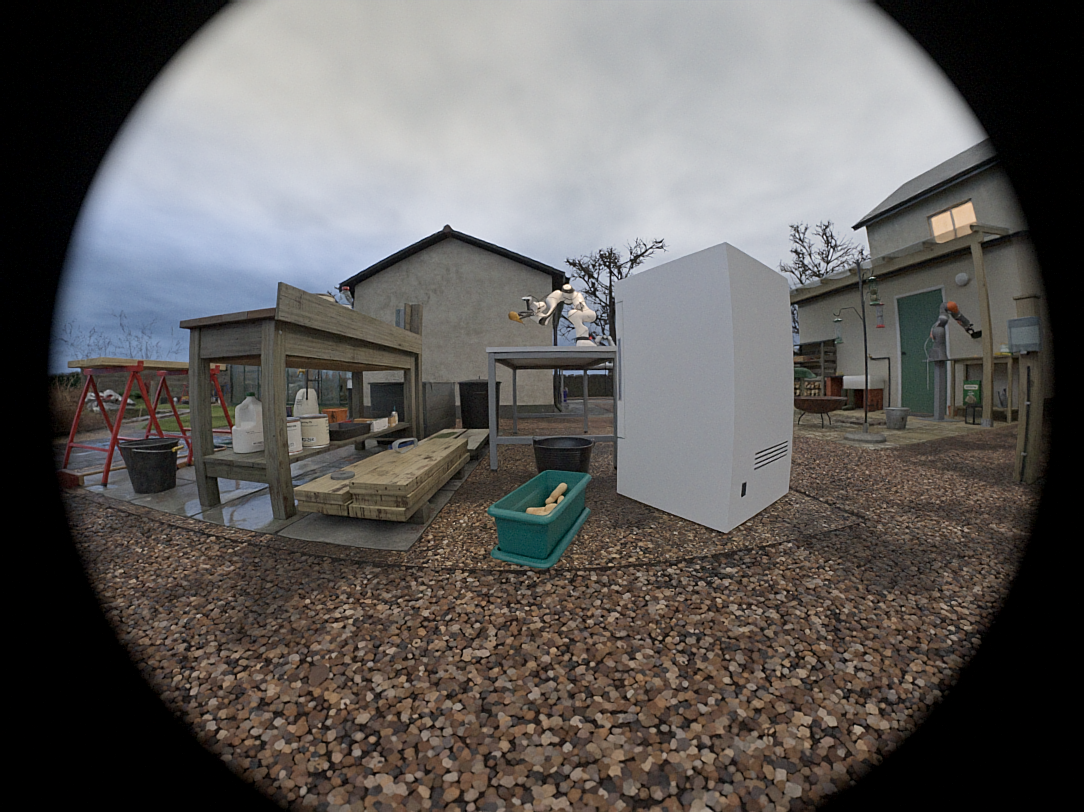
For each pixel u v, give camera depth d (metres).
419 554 0.917
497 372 5.001
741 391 1.014
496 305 4.987
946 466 1.251
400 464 1.274
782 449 1.232
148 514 0.825
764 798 0.207
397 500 1.016
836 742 0.248
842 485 1.298
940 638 0.339
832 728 0.274
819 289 4.724
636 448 1.394
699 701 0.388
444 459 1.461
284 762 0.235
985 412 2.075
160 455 1.061
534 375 5.022
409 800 0.231
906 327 3.843
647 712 0.382
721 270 1.006
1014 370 2.159
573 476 1.331
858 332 4.882
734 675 0.427
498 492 1.553
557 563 0.895
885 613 0.466
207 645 0.387
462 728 0.355
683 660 0.485
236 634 0.441
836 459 1.750
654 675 0.458
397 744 0.311
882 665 0.345
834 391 5.254
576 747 0.329
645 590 0.731
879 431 2.537
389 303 4.920
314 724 0.309
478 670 0.482
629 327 1.421
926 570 0.542
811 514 1.050
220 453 1.100
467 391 3.248
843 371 5.308
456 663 0.495
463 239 4.919
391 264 4.918
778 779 0.227
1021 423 0.837
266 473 1.037
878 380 4.301
